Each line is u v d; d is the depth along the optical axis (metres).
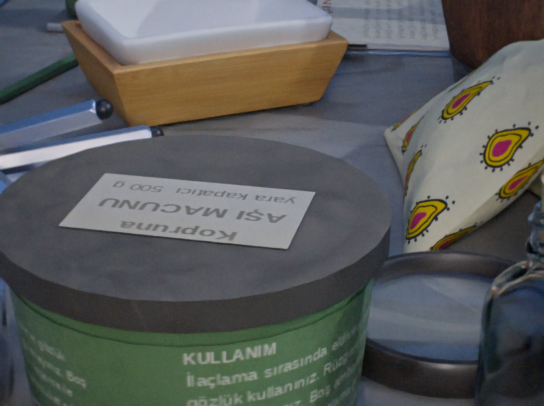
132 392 0.326
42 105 0.663
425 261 0.474
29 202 0.363
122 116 0.629
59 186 0.374
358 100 0.672
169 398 0.325
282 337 0.324
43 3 0.851
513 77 0.498
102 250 0.336
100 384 0.328
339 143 0.615
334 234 0.345
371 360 0.414
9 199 0.362
